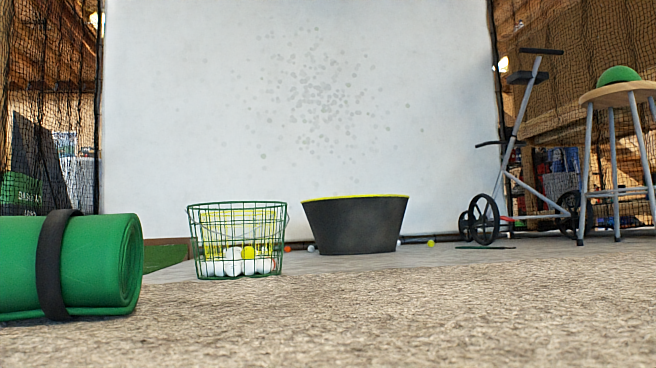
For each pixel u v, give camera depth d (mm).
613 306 483
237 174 3140
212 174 3109
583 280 714
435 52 3525
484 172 3502
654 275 714
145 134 3071
